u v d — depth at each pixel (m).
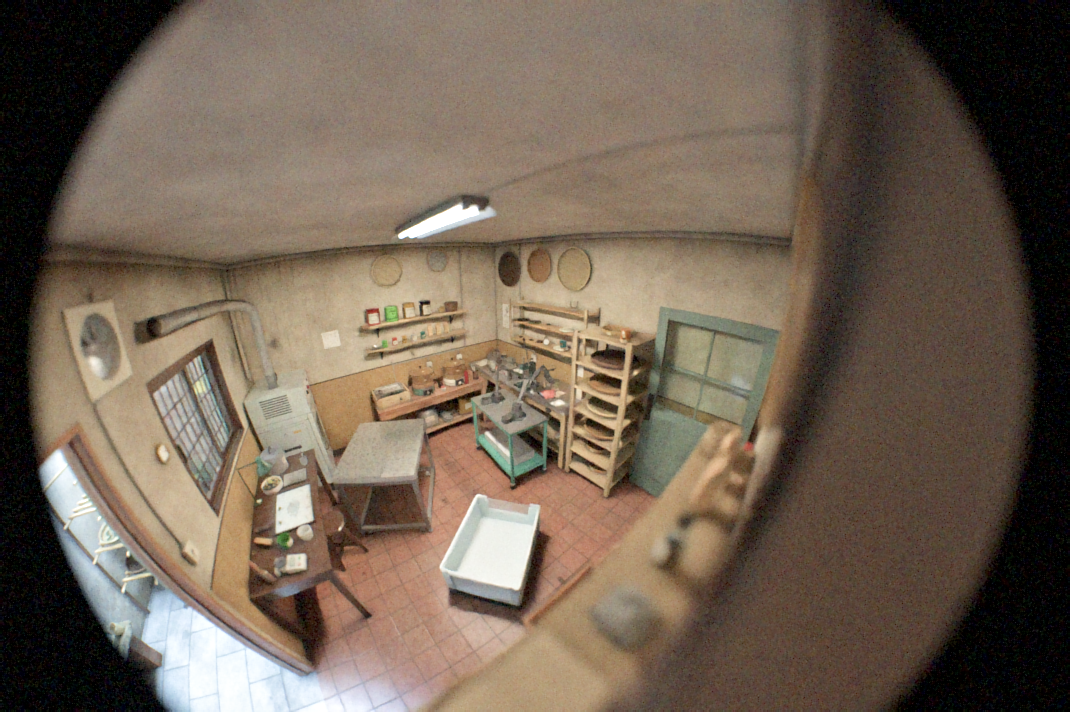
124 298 0.471
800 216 0.414
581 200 1.284
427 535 2.237
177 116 0.140
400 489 2.773
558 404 3.077
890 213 0.068
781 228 1.182
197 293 1.228
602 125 0.498
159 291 0.754
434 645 1.298
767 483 0.180
